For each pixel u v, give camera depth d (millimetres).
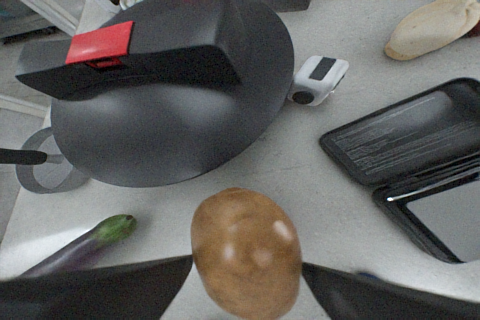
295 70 135
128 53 85
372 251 101
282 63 97
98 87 114
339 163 114
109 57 87
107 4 200
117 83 108
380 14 126
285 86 95
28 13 1580
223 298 65
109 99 109
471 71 104
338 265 104
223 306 68
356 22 129
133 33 85
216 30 67
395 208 93
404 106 109
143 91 102
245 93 94
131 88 105
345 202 109
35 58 104
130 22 85
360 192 108
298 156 122
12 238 189
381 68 118
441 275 91
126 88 106
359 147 112
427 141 102
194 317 121
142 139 102
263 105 94
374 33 124
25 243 182
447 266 91
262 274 58
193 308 122
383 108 104
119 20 131
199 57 77
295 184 119
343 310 53
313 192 115
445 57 109
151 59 84
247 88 94
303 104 117
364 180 107
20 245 184
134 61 90
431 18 90
